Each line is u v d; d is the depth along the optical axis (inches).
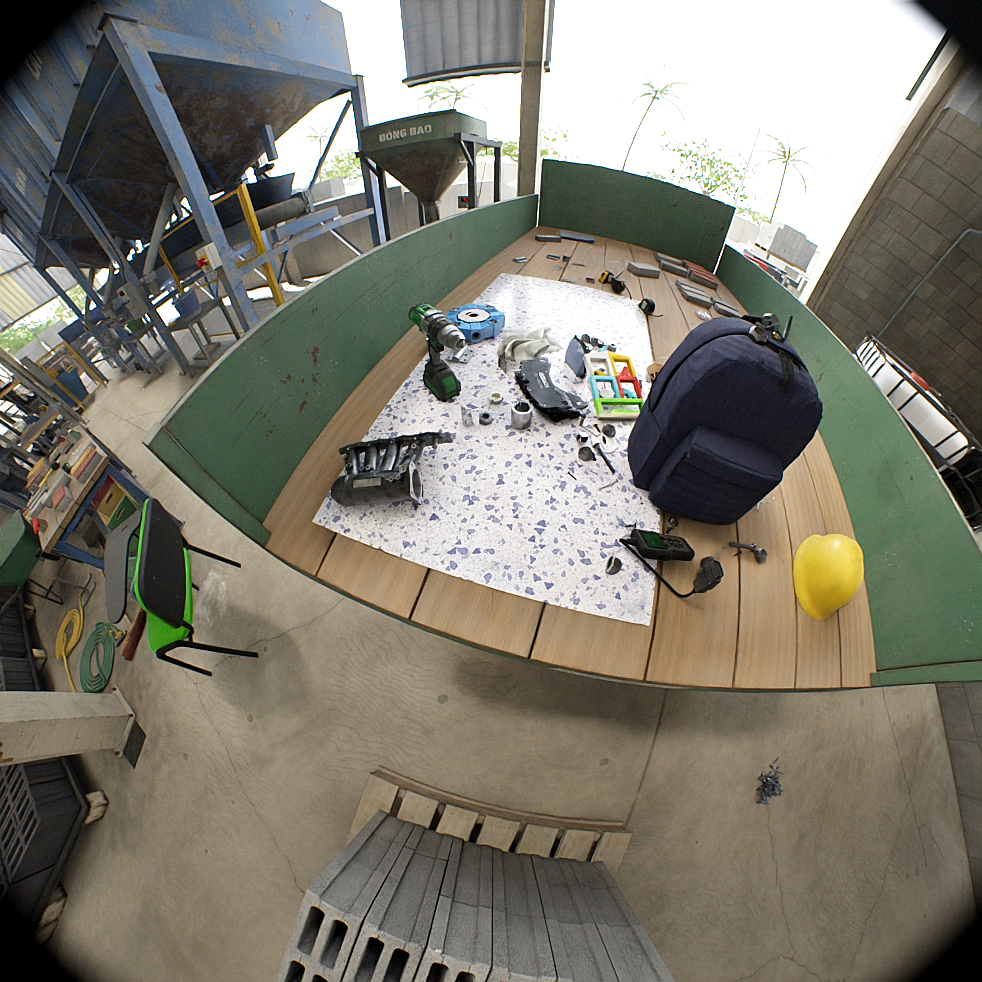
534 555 22.31
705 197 53.97
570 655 18.61
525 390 29.43
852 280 55.32
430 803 30.22
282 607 50.38
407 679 45.53
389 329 34.64
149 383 106.00
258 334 17.25
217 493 16.12
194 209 33.86
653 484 23.02
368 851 18.32
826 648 16.10
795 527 23.21
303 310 20.69
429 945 8.14
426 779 35.88
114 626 38.76
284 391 22.28
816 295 72.46
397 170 62.10
